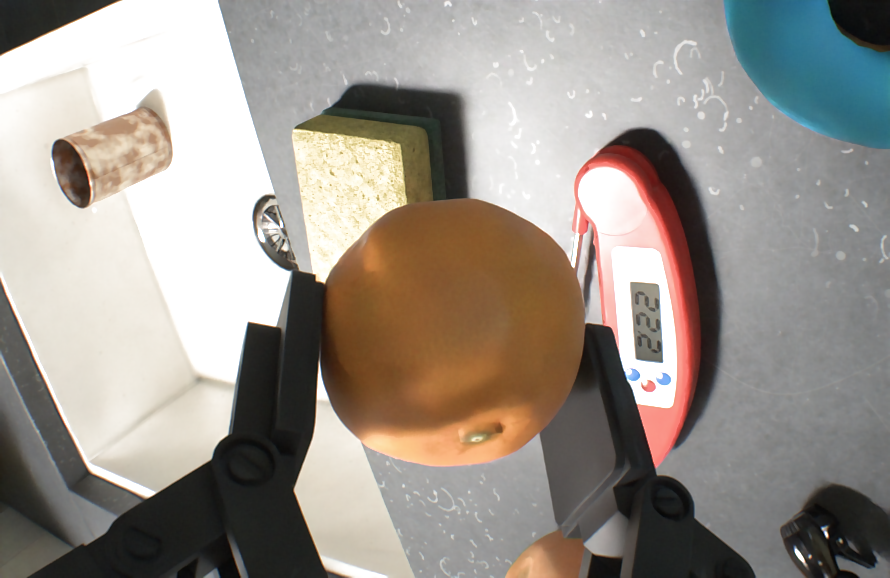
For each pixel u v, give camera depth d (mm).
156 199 823
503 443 145
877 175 229
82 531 769
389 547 549
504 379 134
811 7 196
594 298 300
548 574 305
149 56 748
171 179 795
